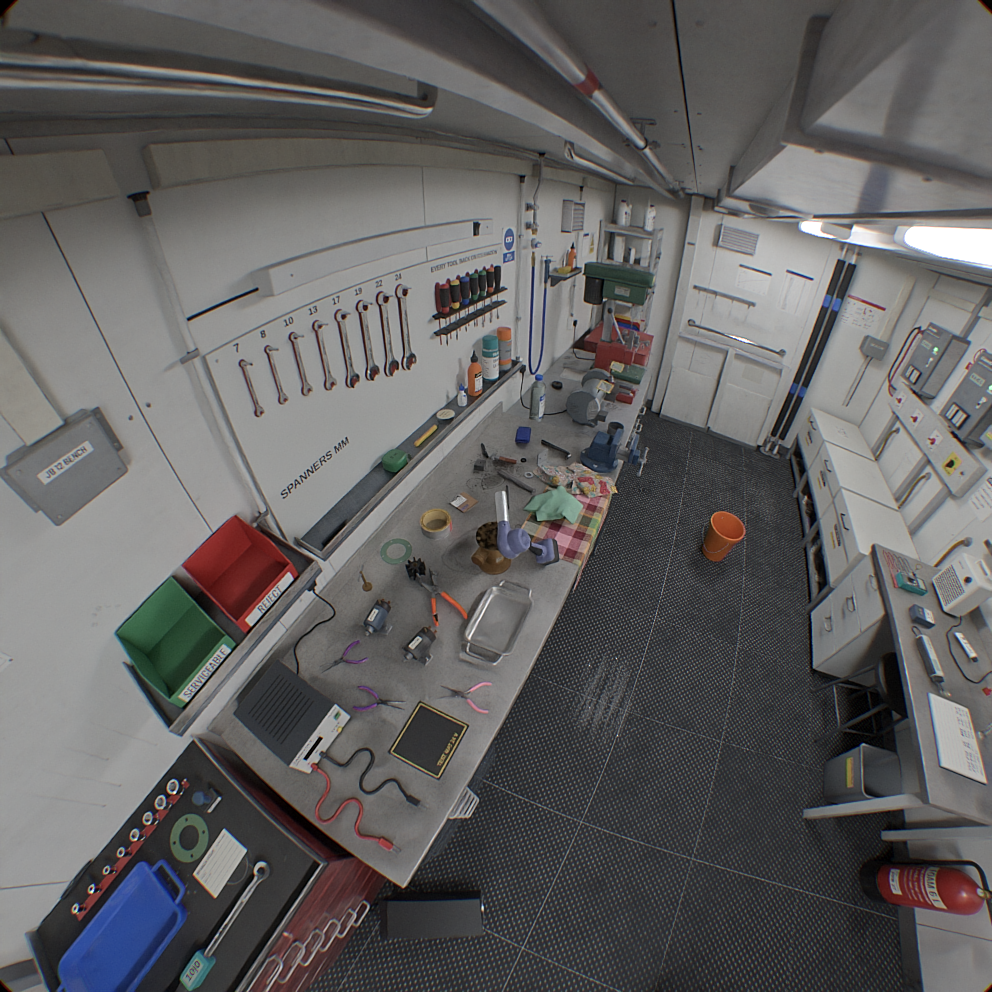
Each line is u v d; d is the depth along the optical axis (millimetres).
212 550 710
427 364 1259
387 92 326
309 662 1017
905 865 820
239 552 786
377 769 809
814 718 1547
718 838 1204
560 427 1968
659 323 3257
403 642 1089
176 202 404
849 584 1649
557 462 1696
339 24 141
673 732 1625
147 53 137
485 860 1222
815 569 2238
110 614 508
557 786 1474
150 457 537
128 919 401
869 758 1193
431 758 839
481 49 262
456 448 1667
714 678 1818
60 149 244
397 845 670
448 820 954
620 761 1544
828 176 334
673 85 365
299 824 690
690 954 871
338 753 829
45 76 104
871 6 94
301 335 724
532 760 1574
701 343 3171
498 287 1423
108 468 418
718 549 2316
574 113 499
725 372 3141
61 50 101
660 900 1045
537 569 1289
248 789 677
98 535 468
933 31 67
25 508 347
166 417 547
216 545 718
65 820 418
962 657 977
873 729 1424
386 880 1131
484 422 1837
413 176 846
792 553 2433
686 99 412
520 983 847
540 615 1163
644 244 2660
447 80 262
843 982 690
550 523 1437
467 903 961
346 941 890
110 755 514
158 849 515
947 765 709
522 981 852
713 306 2890
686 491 2931
